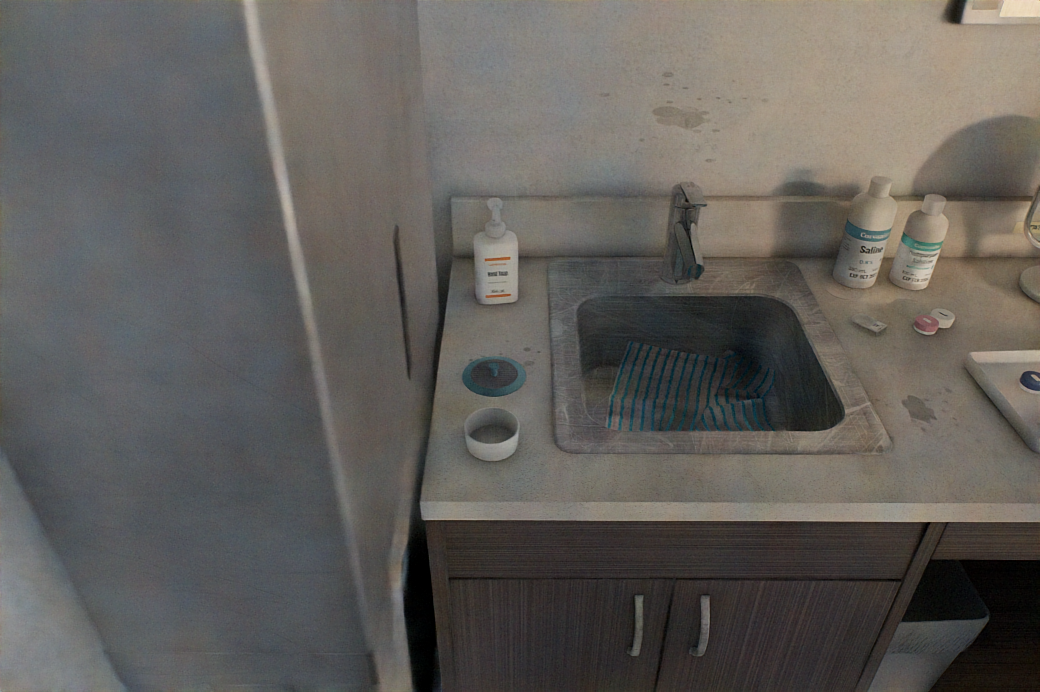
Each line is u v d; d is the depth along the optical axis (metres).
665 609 1.027
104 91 0.180
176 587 0.285
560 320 1.157
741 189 1.258
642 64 1.145
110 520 0.265
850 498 0.885
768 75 1.153
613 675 1.117
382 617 0.328
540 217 1.265
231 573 0.280
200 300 0.213
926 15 1.103
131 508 0.261
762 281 1.241
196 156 0.189
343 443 0.255
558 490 0.896
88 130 0.185
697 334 1.250
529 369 1.070
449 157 1.230
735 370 1.255
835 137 1.207
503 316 1.171
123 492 0.257
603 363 1.277
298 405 0.234
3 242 0.203
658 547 0.958
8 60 0.176
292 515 0.262
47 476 0.253
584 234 1.282
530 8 1.101
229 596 0.288
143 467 0.250
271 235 0.201
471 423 0.958
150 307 0.214
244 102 0.181
